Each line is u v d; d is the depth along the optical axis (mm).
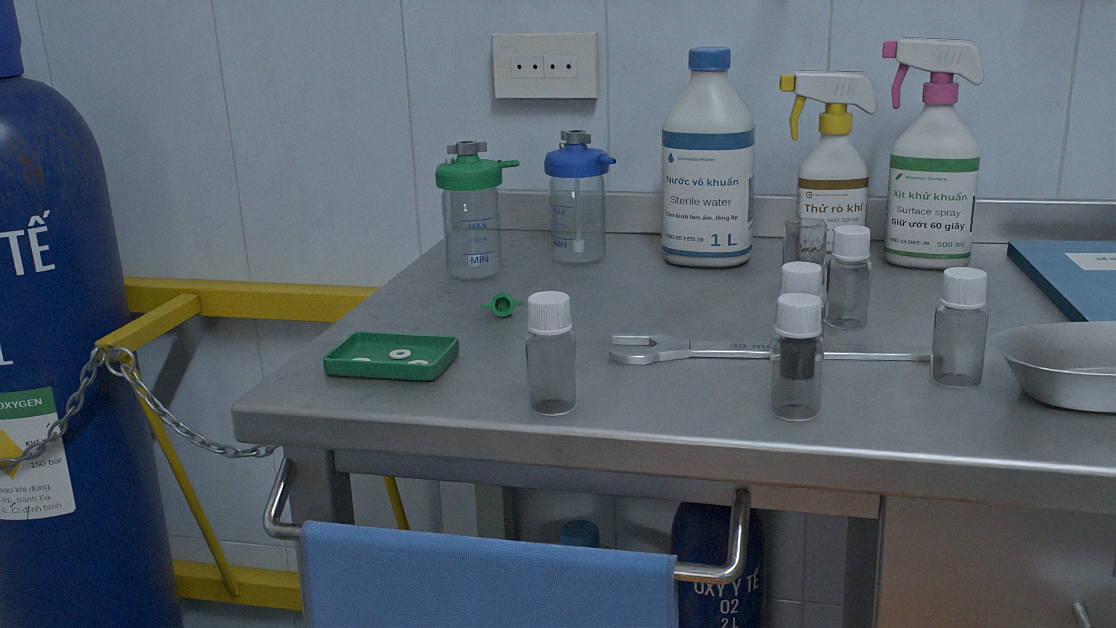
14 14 1248
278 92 1352
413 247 1378
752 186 1133
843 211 1114
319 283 1428
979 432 750
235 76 1359
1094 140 1150
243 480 1564
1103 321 842
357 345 944
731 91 1102
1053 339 838
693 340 920
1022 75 1146
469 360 912
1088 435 741
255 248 1433
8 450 1291
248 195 1410
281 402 841
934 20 1148
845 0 1162
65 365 1286
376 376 877
